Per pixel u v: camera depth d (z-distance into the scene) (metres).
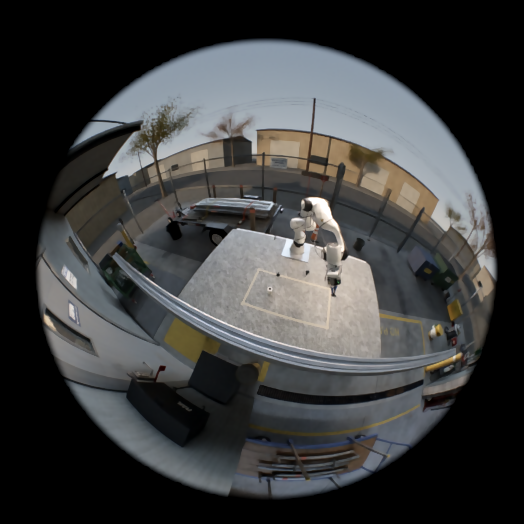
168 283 2.093
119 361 0.326
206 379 0.808
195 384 0.755
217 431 0.289
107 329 0.482
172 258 2.597
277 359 0.205
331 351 0.769
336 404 0.952
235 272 1.227
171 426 0.141
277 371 1.355
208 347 1.508
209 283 1.134
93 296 0.595
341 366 0.187
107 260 1.899
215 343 1.558
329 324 0.910
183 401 0.342
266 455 0.376
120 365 0.304
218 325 0.245
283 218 3.777
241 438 0.283
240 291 1.096
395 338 1.437
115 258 0.365
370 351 0.718
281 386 1.218
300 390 1.168
